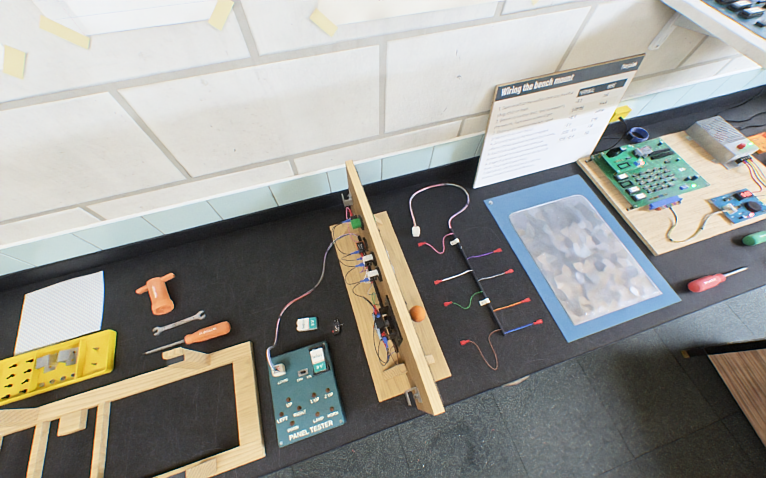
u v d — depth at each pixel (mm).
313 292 758
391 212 874
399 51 549
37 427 604
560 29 617
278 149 657
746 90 1053
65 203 607
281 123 603
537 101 749
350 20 477
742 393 1319
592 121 858
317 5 448
